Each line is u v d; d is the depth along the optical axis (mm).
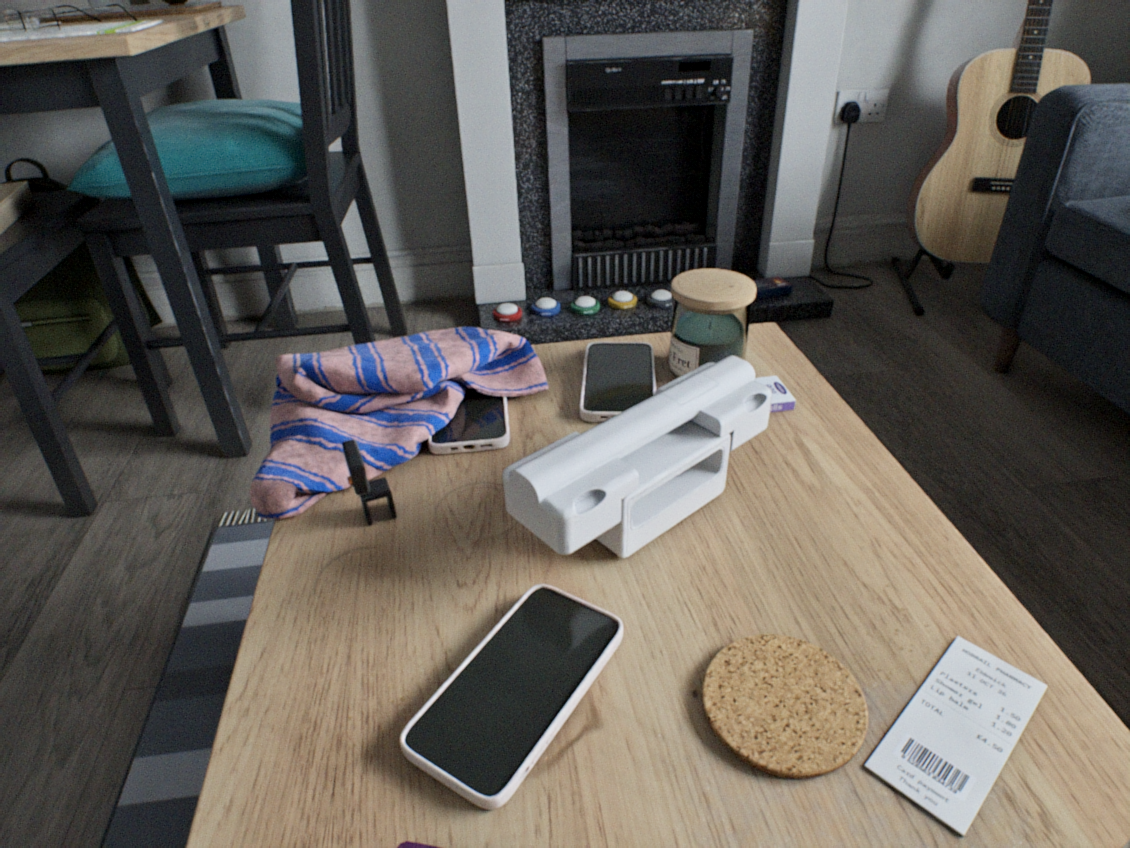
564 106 1663
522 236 1841
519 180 1762
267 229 1283
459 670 457
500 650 471
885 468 638
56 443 1189
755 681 450
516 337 752
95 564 1162
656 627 497
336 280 1343
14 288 1126
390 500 586
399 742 428
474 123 1617
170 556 1175
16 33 1064
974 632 484
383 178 1815
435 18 1638
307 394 692
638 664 472
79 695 952
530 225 1829
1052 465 1317
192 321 1238
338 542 576
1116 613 1024
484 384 734
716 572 538
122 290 1295
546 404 740
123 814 810
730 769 409
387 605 519
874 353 1689
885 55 1839
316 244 1879
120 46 967
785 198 1832
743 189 1864
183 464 1388
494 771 401
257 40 1604
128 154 1078
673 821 385
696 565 545
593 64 1602
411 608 516
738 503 604
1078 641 986
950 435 1405
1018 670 455
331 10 1247
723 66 1647
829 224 2062
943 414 1468
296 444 655
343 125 1359
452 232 1920
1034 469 1309
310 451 646
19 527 1242
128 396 1610
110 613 1073
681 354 750
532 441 686
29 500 1305
